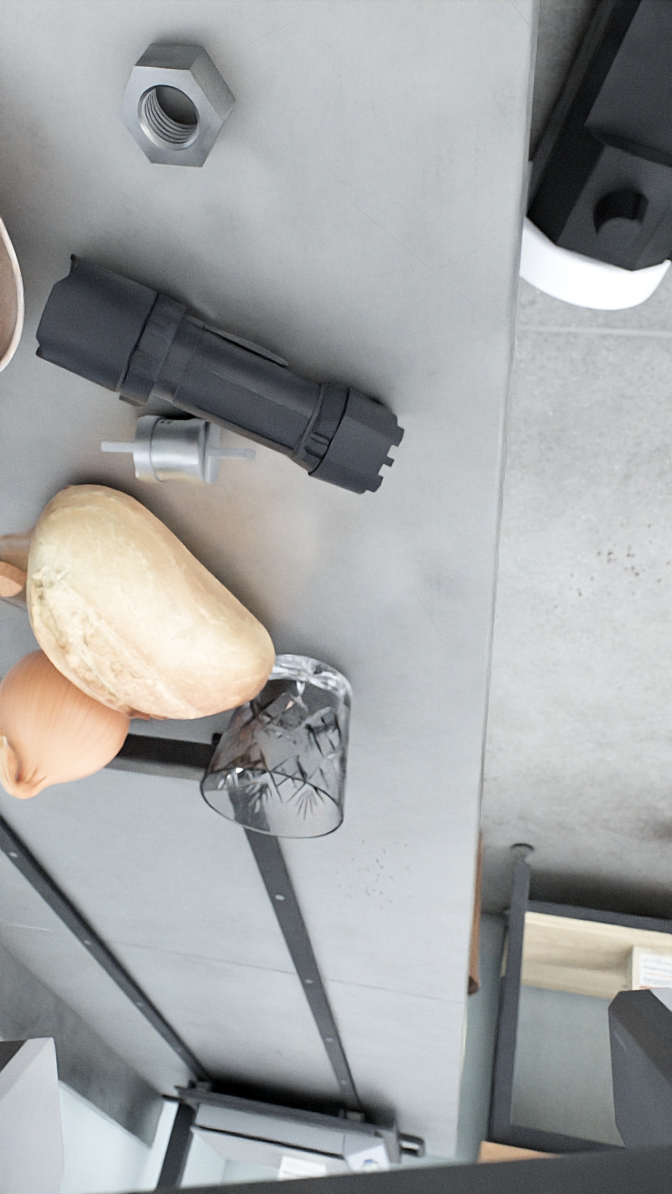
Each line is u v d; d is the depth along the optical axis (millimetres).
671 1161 68
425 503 431
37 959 1215
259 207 332
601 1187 66
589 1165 68
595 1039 2635
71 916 1011
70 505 437
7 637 596
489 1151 2001
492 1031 2669
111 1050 1578
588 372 1289
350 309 358
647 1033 118
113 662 440
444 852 722
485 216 319
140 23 291
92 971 1209
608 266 958
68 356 344
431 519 439
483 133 297
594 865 2476
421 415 391
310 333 370
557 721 1976
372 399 390
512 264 331
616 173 862
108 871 901
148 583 429
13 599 560
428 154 306
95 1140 1605
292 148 313
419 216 323
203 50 292
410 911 832
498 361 363
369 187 318
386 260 339
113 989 1262
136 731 663
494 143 299
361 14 277
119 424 429
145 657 435
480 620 491
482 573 461
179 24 289
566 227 912
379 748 616
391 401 388
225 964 1070
